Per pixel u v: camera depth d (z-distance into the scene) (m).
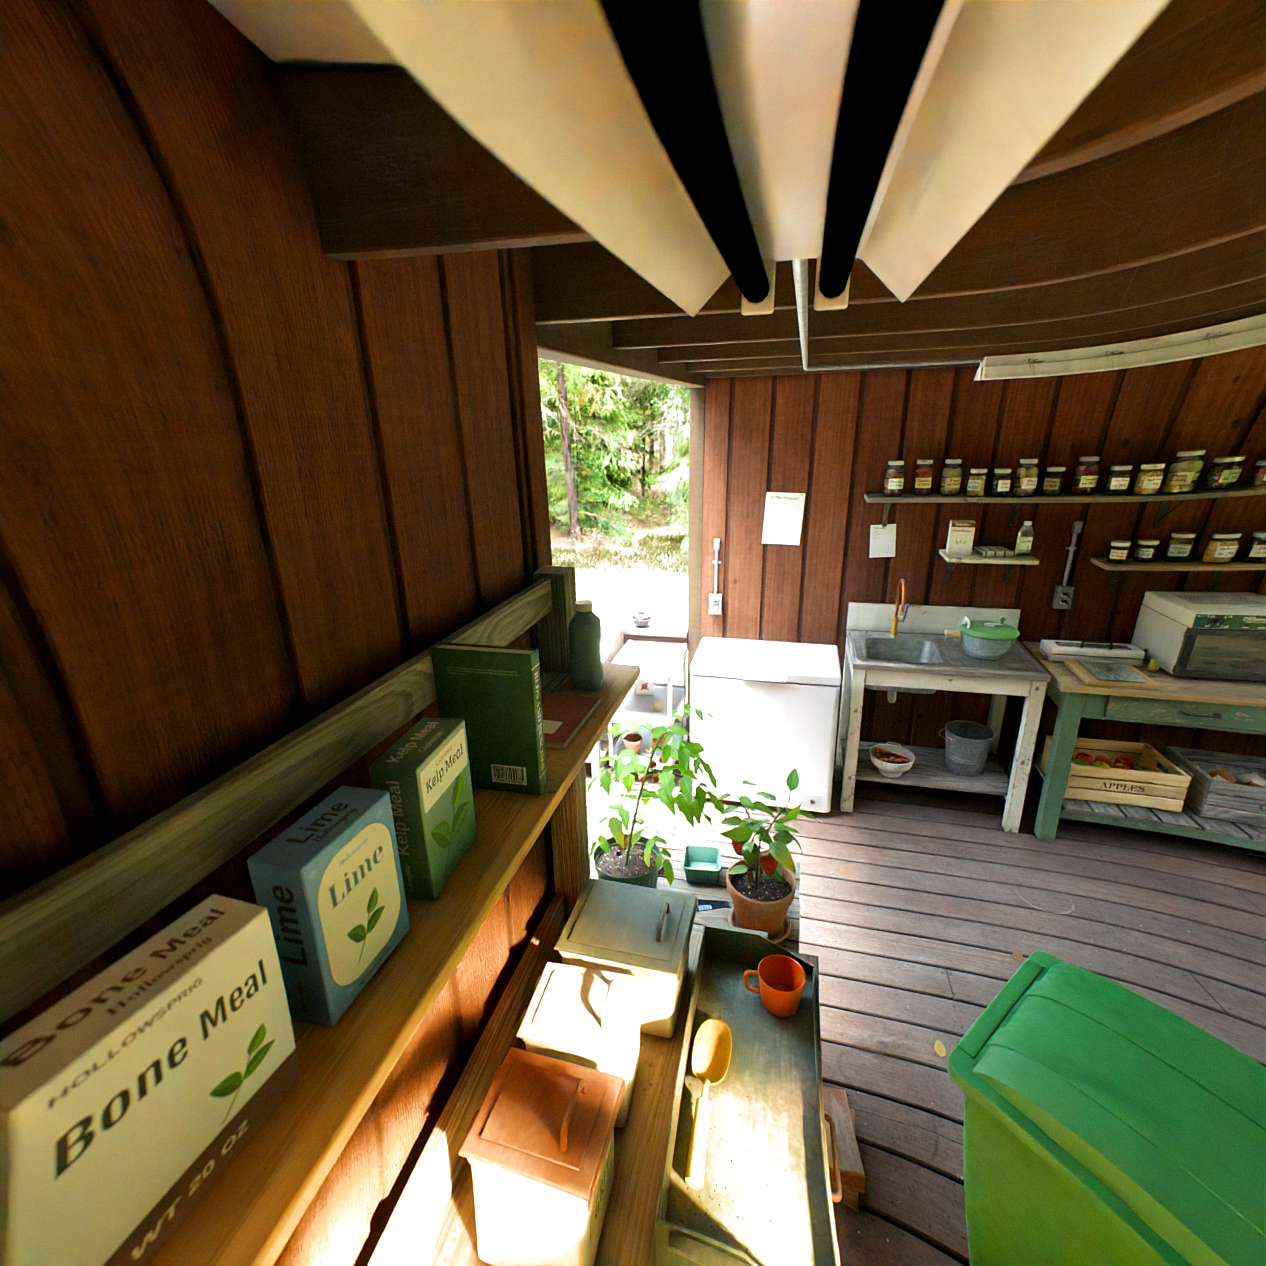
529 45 0.237
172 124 0.616
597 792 3.814
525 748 0.921
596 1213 1.030
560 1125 1.019
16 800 0.512
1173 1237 1.238
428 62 0.211
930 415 3.383
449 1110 1.114
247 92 0.685
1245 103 1.025
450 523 1.060
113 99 0.593
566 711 1.184
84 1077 0.415
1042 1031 1.461
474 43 0.220
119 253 0.563
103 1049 0.419
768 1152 1.168
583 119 0.286
